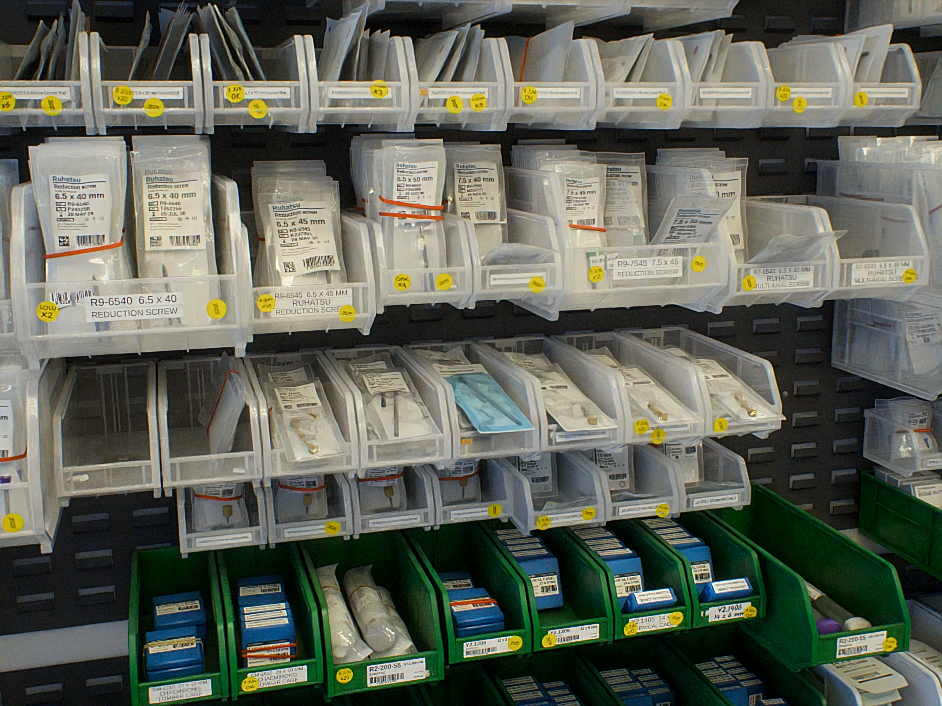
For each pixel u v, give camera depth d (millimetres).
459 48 1225
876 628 1330
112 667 1455
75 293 1001
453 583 1482
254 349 1430
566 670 1636
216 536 1321
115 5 1299
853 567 1439
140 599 1395
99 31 1307
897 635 1344
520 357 1480
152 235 1154
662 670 1648
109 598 1428
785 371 1662
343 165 1418
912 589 1808
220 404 1307
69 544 1410
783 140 1589
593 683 1535
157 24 1324
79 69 1162
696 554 1481
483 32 1211
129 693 1469
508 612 1371
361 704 1552
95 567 1418
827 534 1493
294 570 1416
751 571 1413
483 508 1413
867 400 1714
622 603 1431
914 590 1810
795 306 1646
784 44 1517
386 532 1514
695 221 1260
